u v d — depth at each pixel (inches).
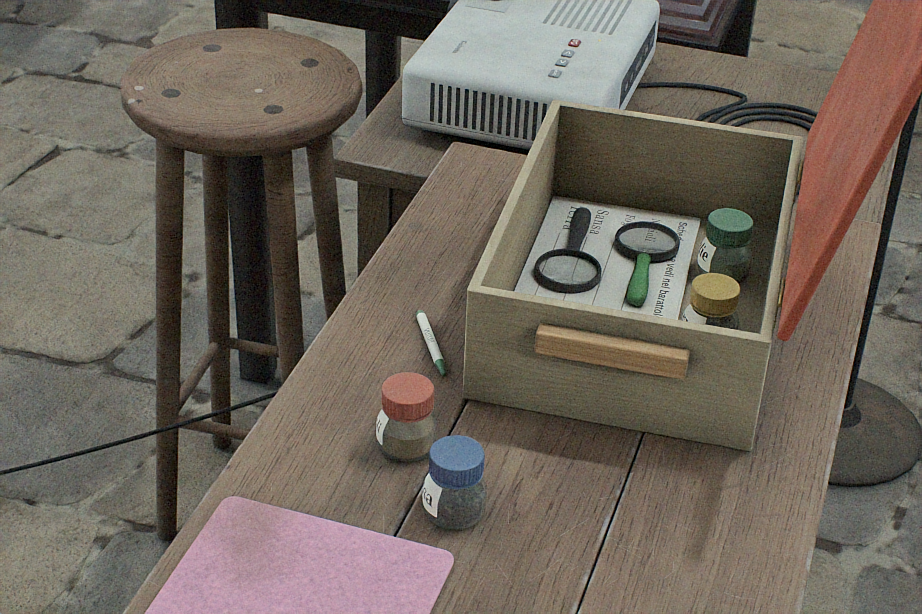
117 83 140.87
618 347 48.05
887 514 97.75
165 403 87.69
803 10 159.65
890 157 71.58
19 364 106.87
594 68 69.72
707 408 49.25
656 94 75.82
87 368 106.97
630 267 57.27
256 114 76.78
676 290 56.16
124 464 98.91
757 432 50.65
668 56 79.29
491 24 73.06
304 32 151.08
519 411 51.06
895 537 96.28
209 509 46.70
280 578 44.32
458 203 61.55
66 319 111.23
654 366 48.07
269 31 84.44
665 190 60.27
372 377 52.24
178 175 80.15
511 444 49.69
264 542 45.48
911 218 127.04
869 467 99.93
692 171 59.53
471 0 75.14
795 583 45.10
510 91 68.25
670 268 57.32
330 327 54.46
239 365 105.78
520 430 50.27
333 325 54.56
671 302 55.53
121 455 99.56
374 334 54.22
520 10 74.46
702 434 49.86
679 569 45.39
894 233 125.04
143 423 102.19
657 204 60.69
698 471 48.96
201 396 104.96
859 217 67.16
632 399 49.77
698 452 49.71
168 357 86.01
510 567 45.19
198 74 80.05
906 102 42.05
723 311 52.37
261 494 47.32
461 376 52.47
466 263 58.08
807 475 49.00
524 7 74.76
